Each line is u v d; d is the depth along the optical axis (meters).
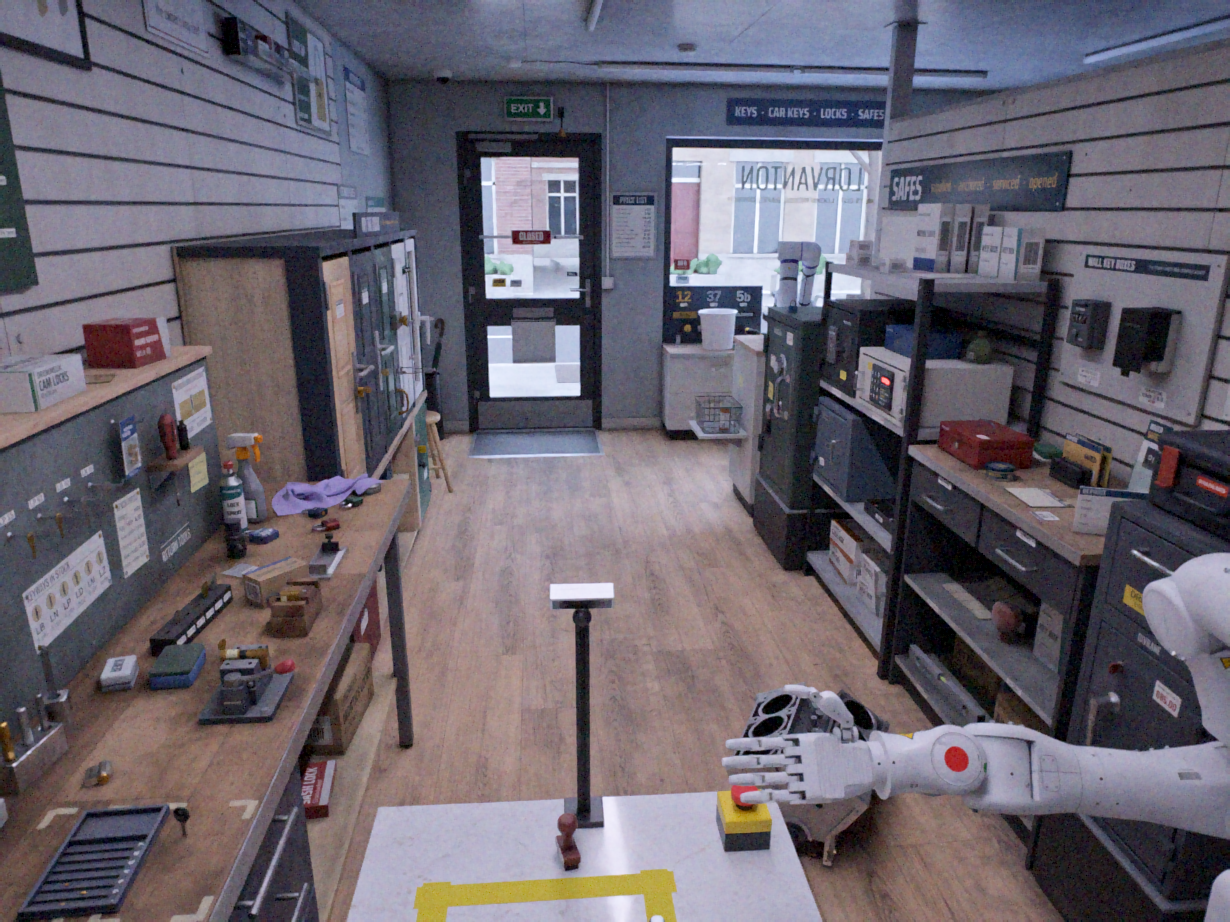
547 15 3.738
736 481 4.871
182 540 1.849
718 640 3.307
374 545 1.969
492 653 3.201
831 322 3.456
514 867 1.190
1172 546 1.636
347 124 4.452
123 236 2.000
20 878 0.979
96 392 1.497
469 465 5.540
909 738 0.993
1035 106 2.796
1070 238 2.632
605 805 1.316
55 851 1.021
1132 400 2.344
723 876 1.176
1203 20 3.669
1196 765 0.999
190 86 2.409
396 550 2.439
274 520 2.122
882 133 6.005
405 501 2.344
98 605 1.489
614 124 5.821
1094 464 2.308
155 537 1.719
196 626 1.542
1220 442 1.654
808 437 3.768
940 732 0.984
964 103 3.257
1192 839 1.621
